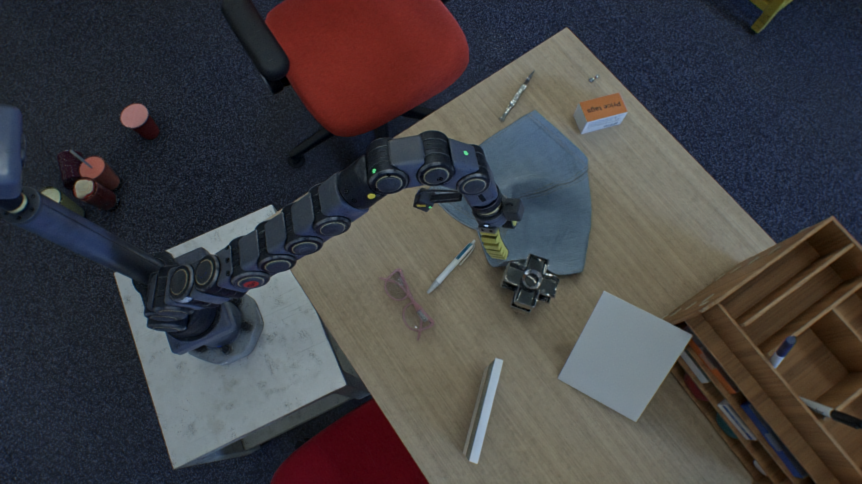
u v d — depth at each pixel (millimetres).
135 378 1732
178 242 1873
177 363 1209
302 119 2017
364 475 1203
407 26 1530
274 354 1212
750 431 885
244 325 1175
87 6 2192
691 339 883
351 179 663
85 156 1981
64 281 1835
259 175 1948
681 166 1141
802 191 1901
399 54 1505
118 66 2101
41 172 1963
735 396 874
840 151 1947
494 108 1190
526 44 2107
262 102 2042
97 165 1826
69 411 1703
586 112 1128
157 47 2126
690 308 896
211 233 1304
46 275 1842
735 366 829
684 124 1990
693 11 2145
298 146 1900
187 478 1638
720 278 1037
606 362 956
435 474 962
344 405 1698
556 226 1096
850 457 787
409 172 645
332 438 1231
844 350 806
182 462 1145
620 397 965
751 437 888
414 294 1063
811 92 2024
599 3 2163
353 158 1964
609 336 938
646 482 953
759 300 860
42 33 2154
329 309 1056
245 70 2087
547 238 1089
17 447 1672
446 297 1061
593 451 970
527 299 960
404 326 1044
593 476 957
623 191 1125
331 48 1511
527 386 1006
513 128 1171
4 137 597
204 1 2192
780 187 1907
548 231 1093
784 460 836
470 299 1059
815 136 1967
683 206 1113
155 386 1194
